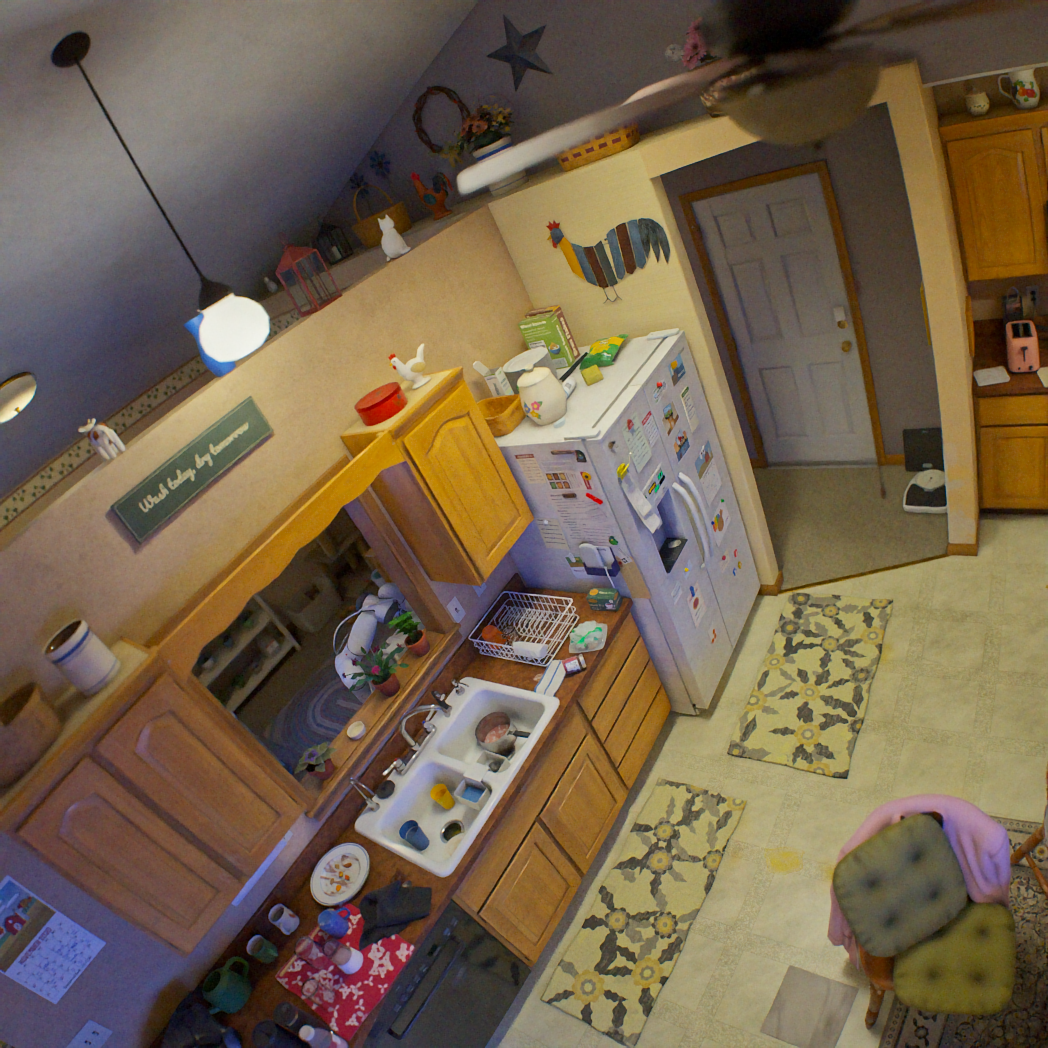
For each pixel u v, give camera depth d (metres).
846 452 4.431
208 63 1.972
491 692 2.903
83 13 1.330
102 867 1.583
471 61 3.261
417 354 2.593
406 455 2.421
